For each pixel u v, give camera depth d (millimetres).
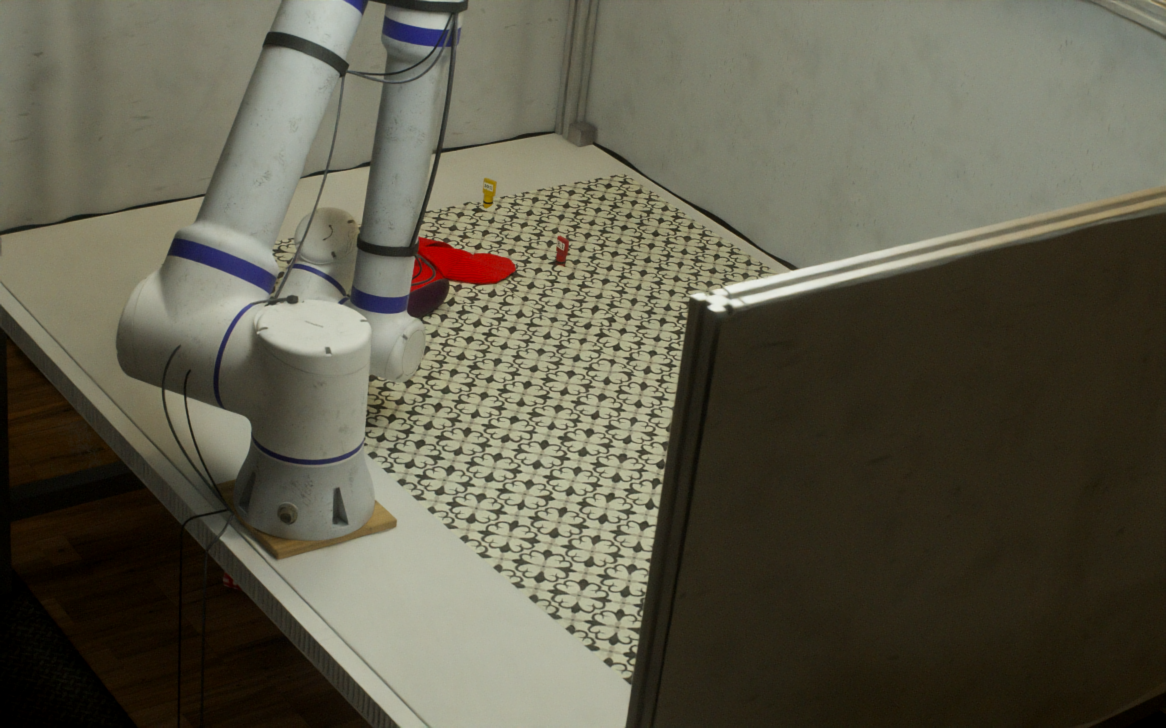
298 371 2967
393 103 3184
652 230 4124
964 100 3613
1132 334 2554
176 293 3057
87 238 3846
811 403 2264
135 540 4358
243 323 3029
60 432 4680
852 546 2413
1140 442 2691
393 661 2872
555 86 4445
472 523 3182
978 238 2361
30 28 3690
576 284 3891
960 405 2423
